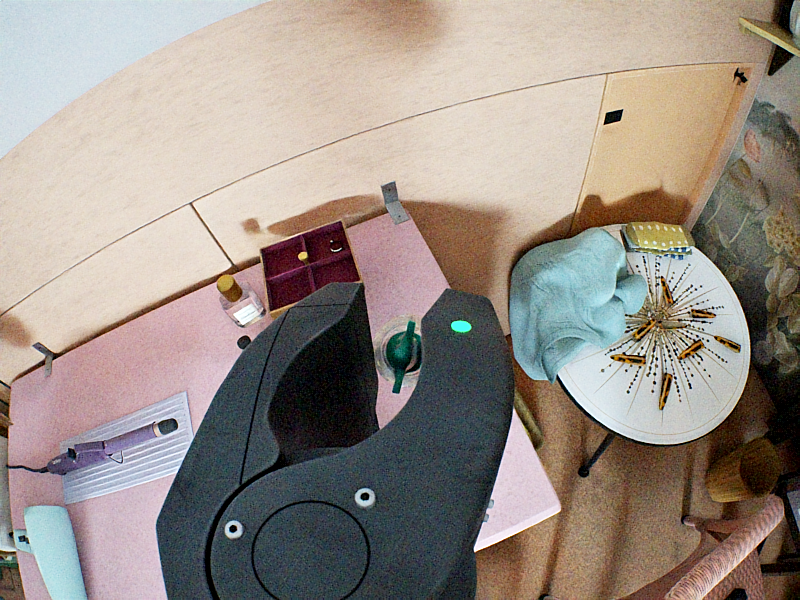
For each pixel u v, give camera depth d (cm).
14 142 32.4
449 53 49.7
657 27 52.7
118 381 58.2
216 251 63.5
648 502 100.1
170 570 6.1
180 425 52.7
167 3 27.2
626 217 110.1
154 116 41.5
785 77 61.4
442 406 9.2
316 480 7.9
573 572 94.0
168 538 6.7
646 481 103.8
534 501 42.4
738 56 62.1
